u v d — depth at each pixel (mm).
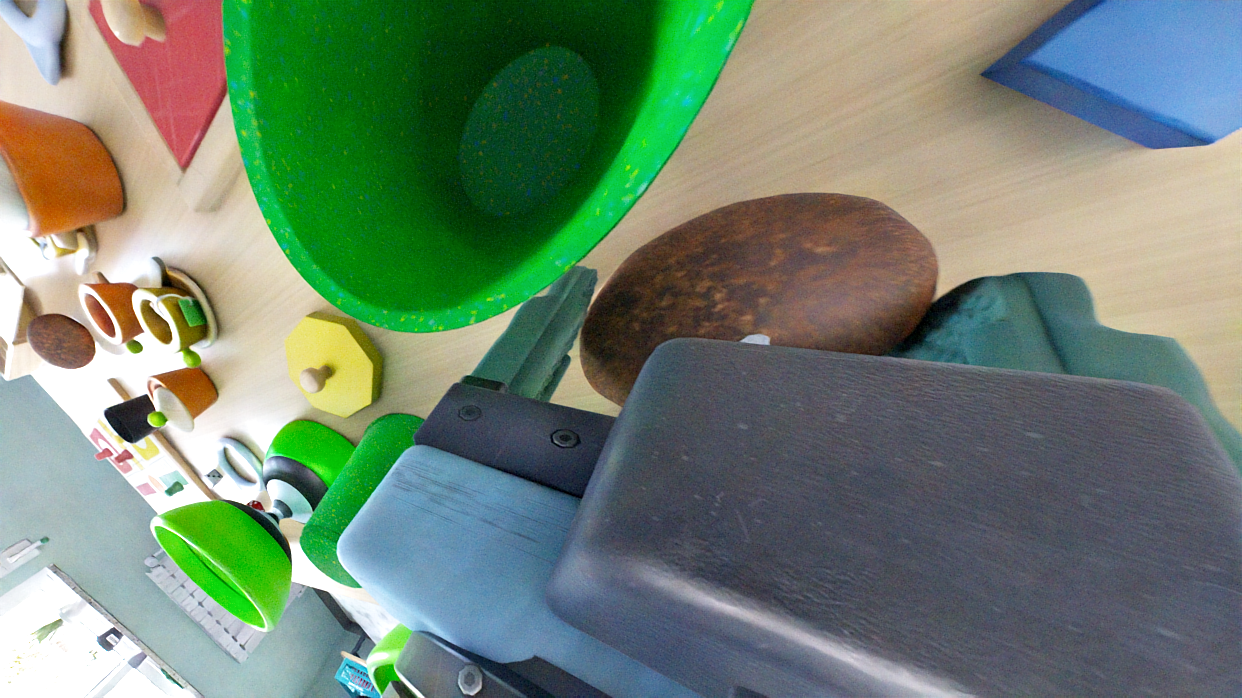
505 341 94
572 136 112
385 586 51
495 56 106
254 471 380
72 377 568
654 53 56
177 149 182
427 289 88
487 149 125
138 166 227
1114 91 67
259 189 80
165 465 538
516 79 112
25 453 1457
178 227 240
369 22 77
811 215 83
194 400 316
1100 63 66
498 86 115
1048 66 69
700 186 108
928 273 75
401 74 93
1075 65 68
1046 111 77
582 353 125
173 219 238
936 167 87
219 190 194
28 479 1453
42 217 212
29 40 201
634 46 69
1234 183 71
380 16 77
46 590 1548
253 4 62
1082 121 75
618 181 50
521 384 83
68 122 215
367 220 100
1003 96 78
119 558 1649
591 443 57
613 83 88
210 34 141
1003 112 79
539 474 56
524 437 61
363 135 95
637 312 105
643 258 109
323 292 87
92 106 218
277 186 80
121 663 1712
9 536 1390
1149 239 79
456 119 120
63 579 1467
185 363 273
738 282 88
